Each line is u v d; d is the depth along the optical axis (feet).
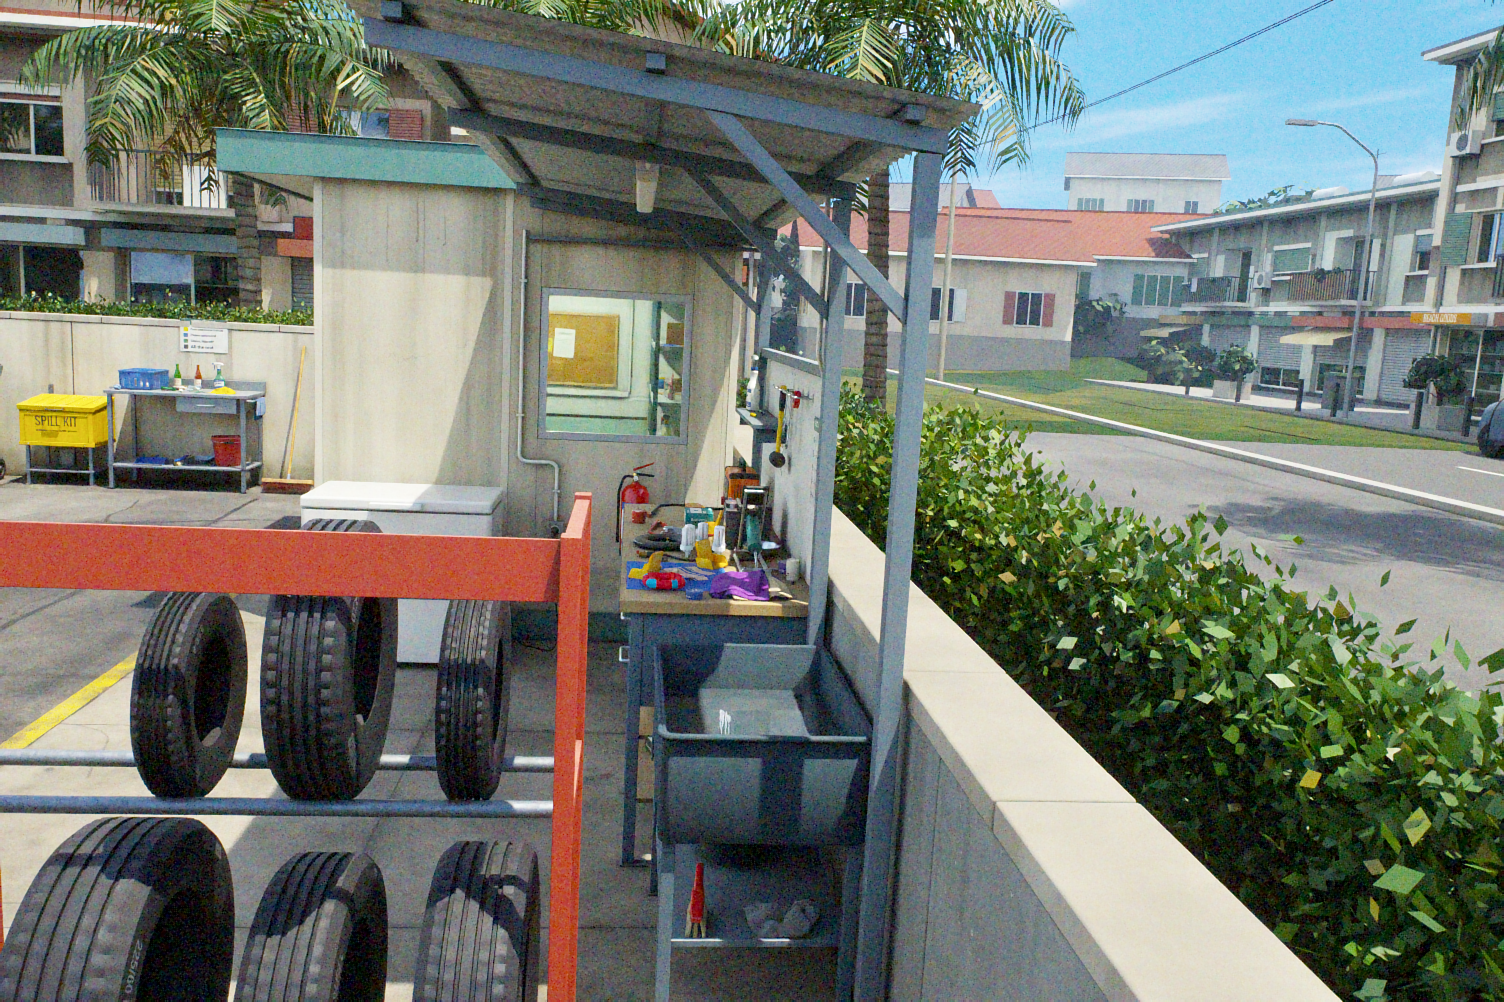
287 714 6.465
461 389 20.363
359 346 20.092
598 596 21.151
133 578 6.380
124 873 6.984
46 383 35.420
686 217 17.793
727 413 20.862
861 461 19.065
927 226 8.209
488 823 13.539
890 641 8.651
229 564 6.417
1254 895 7.550
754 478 16.587
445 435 20.458
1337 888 7.223
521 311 20.171
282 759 6.612
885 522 16.237
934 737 7.989
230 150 19.110
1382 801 6.536
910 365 8.349
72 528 6.310
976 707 8.297
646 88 7.907
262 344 35.834
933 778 8.061
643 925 11.471
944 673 9.072
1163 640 8.803
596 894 12.029
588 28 7.630
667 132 11.189
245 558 6.420
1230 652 8.433
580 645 8.151
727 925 10.038
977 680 8.936
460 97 10.448
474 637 6.877
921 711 8.360
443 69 9.246
